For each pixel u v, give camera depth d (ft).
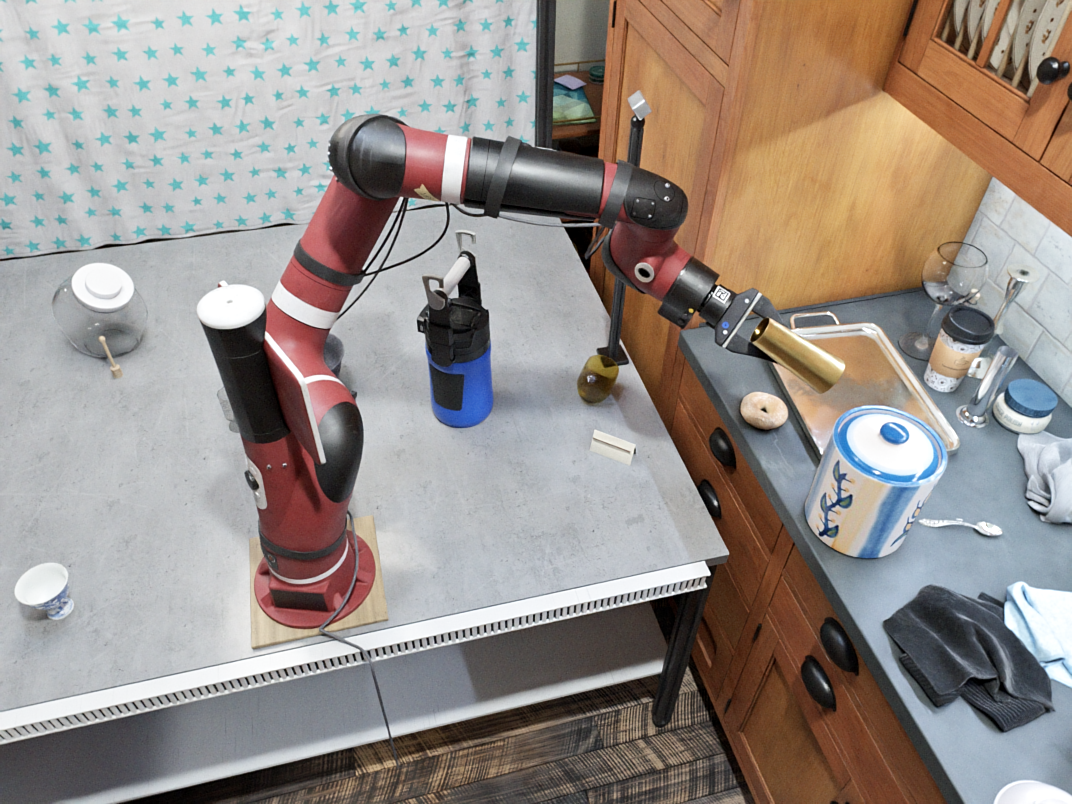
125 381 5.954
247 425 3.688
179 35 6.146
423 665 6.252
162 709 5.987
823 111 4.706
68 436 5.567
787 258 5.433
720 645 6.091
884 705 4.049
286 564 4.309
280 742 5.826
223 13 6.129
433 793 6.323
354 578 4.546
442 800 6.287
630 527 5.082
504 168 3.513
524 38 6.798
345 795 6.305
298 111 6.763
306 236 4.187
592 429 5.667
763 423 4.884
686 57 4.946
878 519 4.041
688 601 5.355
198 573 4.813
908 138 4.996
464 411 5.525
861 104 4.738
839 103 4.695
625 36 5.878
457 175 3.522
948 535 4.397
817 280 5.648
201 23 6.119
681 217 3.718
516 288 6.790
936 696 3.704
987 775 3.509
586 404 5.839
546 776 6.422
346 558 4.569
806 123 4.733
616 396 5.900
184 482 5.295
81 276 5.745
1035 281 4.814
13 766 5.689
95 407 5.764
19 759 5.723
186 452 5.477
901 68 4.516
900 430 3.958
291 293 4.204
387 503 5.193
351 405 4.110
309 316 4.242
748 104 4.549
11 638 4.506
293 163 7.030
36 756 5.739
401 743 6.592
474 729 6.679
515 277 6.897
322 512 4.078
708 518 5.138
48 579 4.578
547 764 6.488
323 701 6.043
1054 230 4.992
